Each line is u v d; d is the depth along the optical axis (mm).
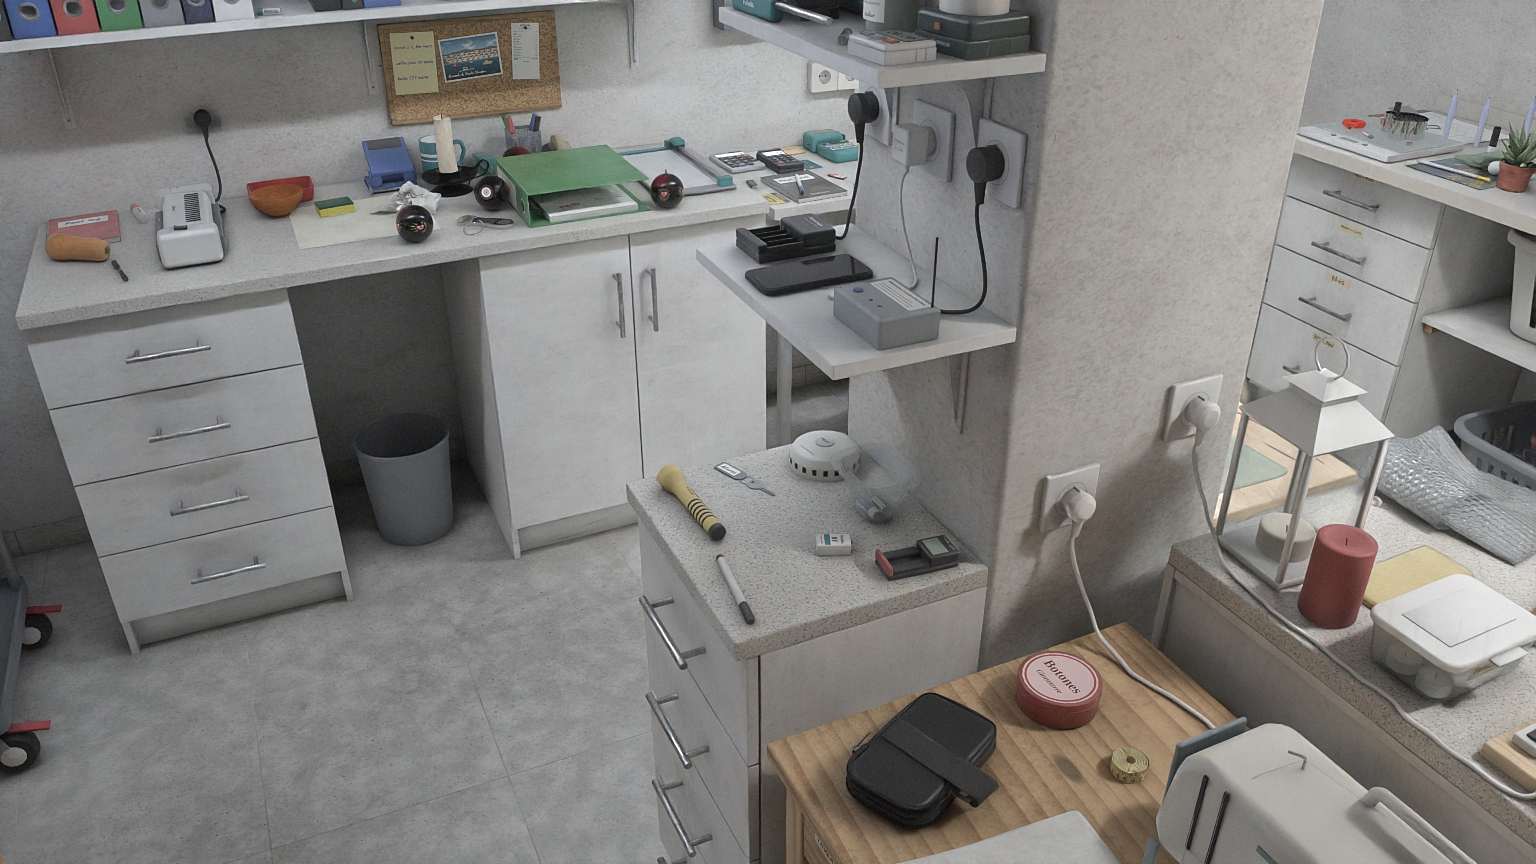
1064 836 1255
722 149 3336
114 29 2301
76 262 2445
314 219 2676
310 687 2555
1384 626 1314
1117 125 1283
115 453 2410
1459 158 3001
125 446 2413
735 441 3090
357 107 2862
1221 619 1515
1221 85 1322
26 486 2917
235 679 2575
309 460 2603
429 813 2245
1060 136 1256
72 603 2808
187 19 2349
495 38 2912
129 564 2528
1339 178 3162
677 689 1734
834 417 3646
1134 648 1529
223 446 2504
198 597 2633
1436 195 2819
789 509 1637
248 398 2482
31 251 2688
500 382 2721
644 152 3106
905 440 1659
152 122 2680
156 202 2760
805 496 1667
